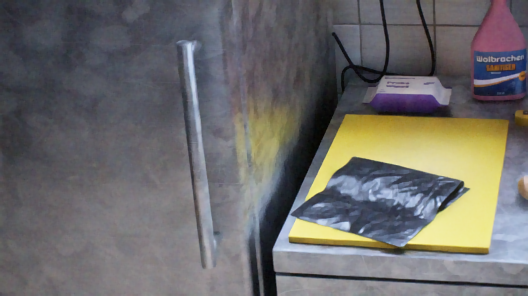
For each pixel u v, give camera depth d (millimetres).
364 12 2258
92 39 1600
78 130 1672
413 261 1654
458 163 1882
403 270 1665
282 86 1868
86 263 1776
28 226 1772
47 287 1817
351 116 2089
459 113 2091
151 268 1749
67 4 1585
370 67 2306
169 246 1723
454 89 2194
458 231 1682
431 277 1659
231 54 1573
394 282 1678
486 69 2098
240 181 1648
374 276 1682
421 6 2224
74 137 1679
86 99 1645
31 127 1690
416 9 2229
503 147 1922
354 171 1841
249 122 1677
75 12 1588
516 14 2183
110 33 1589
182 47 1504
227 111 1599
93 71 1622
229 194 1657
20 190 1746
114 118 1648
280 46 1846
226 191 1656
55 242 1773
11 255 1806
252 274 1722
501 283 1635
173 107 1616
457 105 2124
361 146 1971
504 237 1678
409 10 2234
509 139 1975
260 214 1756
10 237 1791
